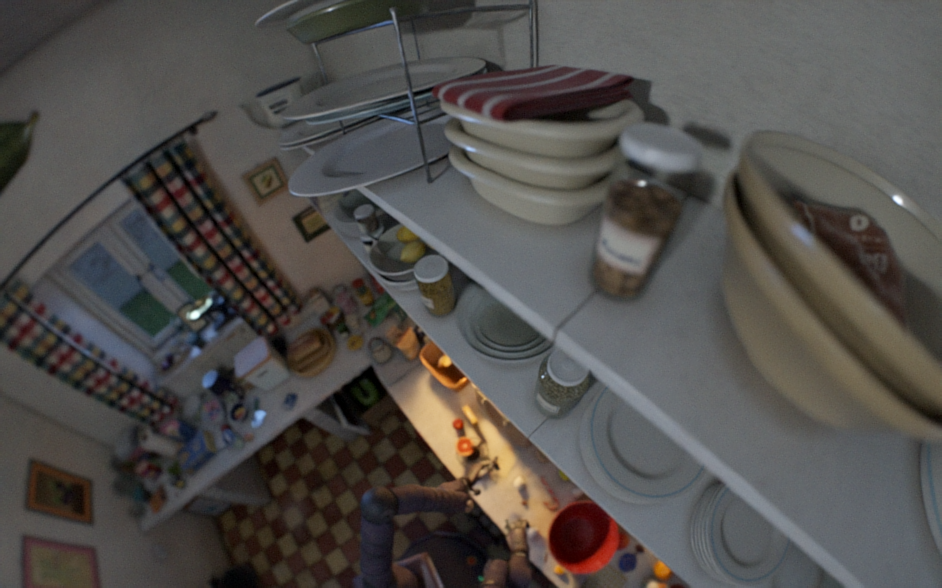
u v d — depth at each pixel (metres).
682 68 0.280
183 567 1.115
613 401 0.549
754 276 0.146
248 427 1.477
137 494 1.093
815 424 0.167
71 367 0.799
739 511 0.378
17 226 0.478
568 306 0.281
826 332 0.100
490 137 0.305
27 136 0.385
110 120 0.635
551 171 0.268
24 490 0.456
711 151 0.320
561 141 0.258
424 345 1.709
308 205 1.532
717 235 0.322
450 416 1.456
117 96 0.609
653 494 0.427
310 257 1.730
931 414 0.058
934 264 0.104
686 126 0.327
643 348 0.244
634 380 0.227
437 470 1.976
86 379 0.876
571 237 0.340
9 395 0.575
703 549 0.364
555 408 0.552
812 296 0.111
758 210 0.138
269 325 1.615
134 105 0.680
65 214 0.644
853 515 0.111
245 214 1.310
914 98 0.087
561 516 1.064
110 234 0.959
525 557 0.757
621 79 0.265
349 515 1.795
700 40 0.240
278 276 1.555
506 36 0.442
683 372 0.224
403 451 2.078
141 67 0.619
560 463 0.553
